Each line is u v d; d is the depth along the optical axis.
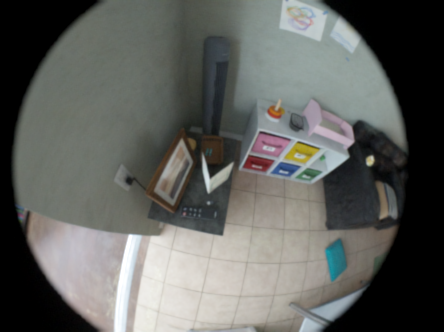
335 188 0.987
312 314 0.419
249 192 1.210
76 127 0.231
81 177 0.273
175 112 0.900
